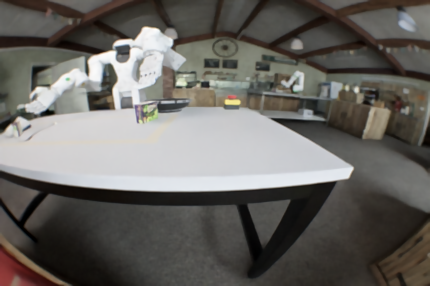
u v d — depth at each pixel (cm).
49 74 426.0
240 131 39.7
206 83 468.2
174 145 29.3
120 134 35.2
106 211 93.1
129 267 54.7
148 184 19.1
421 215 63.2
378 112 264.2
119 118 54.5
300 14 273.6
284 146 30.5
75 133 35.7
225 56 602.9
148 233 81.1
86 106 301.1
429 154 207.5
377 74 389.5
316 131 331.5
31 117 196.2
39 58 161.5
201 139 33.0
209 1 267.8
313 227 87.1
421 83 213.0
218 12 322.0
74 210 85.9
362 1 100.0
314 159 24.9
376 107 283.3
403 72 261.6
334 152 214.5
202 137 34.3
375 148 237.3
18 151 21.3
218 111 70.3
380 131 289.2
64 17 100.3
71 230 67.3
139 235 78.4
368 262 47.5
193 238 81.2
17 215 50.6
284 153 27.2
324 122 427.0
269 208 108.3
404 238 51.2
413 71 224.1
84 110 304.6
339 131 347.0
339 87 591.5
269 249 39.1
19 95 144.3
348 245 66.6
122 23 273.0
